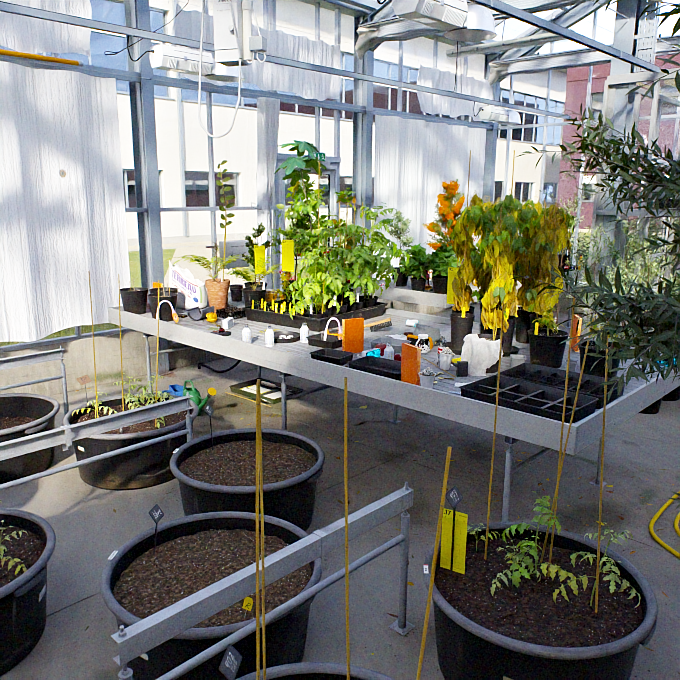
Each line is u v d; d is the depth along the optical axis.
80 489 3.893
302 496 3.297
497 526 2.756
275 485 3.116
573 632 2.171
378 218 8.269
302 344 4.330
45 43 5.040
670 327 1.543
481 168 9.654
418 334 4.295
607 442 4.686
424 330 4.280
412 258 6.460
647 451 4.527
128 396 4.172
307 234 5.280
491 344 3.587
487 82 9.522
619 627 2.196
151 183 5.929
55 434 3.152
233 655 1.791
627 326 1.536
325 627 2.676
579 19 8.839
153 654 2.169
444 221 7.119
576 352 4.168
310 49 7.012
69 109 5.197
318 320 4.666
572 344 4.263
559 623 2.219
